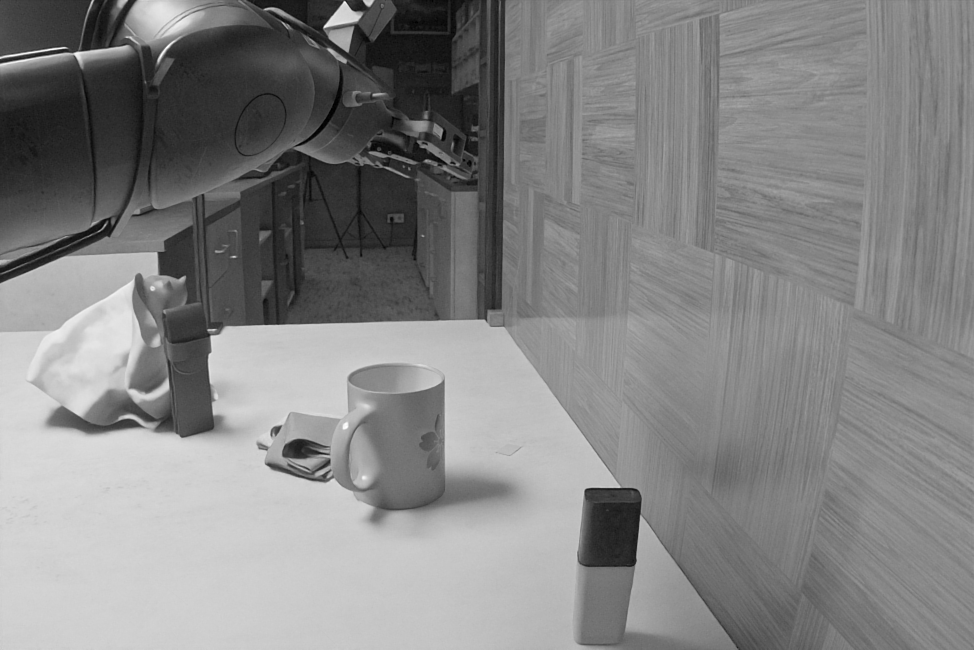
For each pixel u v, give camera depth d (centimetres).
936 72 28.7
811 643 39.9
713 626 52.5
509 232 134.9
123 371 89.2
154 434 87.9
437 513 71.6
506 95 133.3
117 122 27.9
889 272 34.0
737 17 47.9
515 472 80.8
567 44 91.9
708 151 54.7
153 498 71.5
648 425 69.4
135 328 86.8
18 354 118.9
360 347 127.9
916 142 31.0
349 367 116.9
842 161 37.5
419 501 72.6
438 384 71.9
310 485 76.7
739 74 48.7
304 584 58.6
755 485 48.6
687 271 59.9
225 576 58.8
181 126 29.9
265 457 80.1
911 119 31.1
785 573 43.9
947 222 29.2
